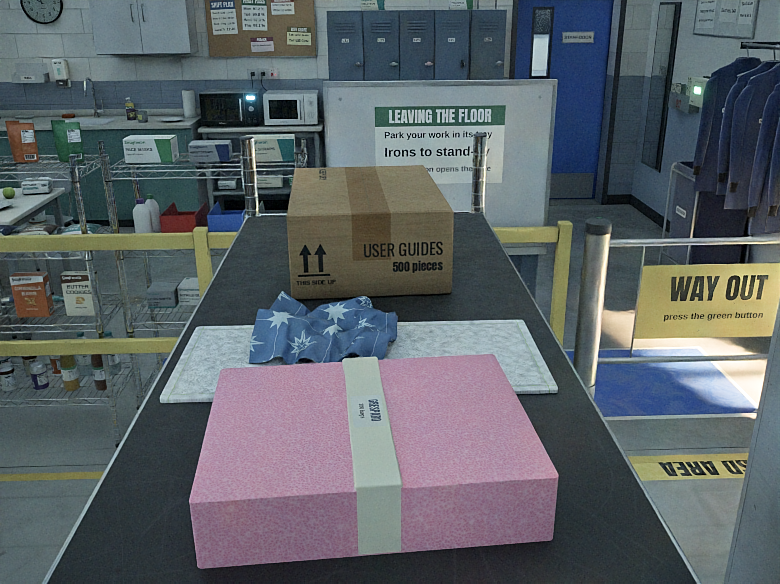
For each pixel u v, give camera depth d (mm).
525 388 749
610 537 544
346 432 572
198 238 2844
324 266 973
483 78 6257
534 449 551
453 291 1017
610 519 563
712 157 4531
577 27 6770
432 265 987
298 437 566
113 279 5267
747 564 1735
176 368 795
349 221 954
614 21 6679
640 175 6890
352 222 955
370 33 6092
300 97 6273
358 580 505
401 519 520
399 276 988
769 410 1626
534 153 2858
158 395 748
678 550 534
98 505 583
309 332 818
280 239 1250
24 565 2562
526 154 2858
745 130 4023
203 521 502
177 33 6155
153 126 6145
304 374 664
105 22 6103
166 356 4095
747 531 1732
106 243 2847
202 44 6497
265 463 533
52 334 4382
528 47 6817
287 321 823
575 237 6153
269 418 592
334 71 6189
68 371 3178
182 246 2863
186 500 588
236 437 567
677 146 6061
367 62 6174
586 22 6757
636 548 533
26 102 6616
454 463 533
